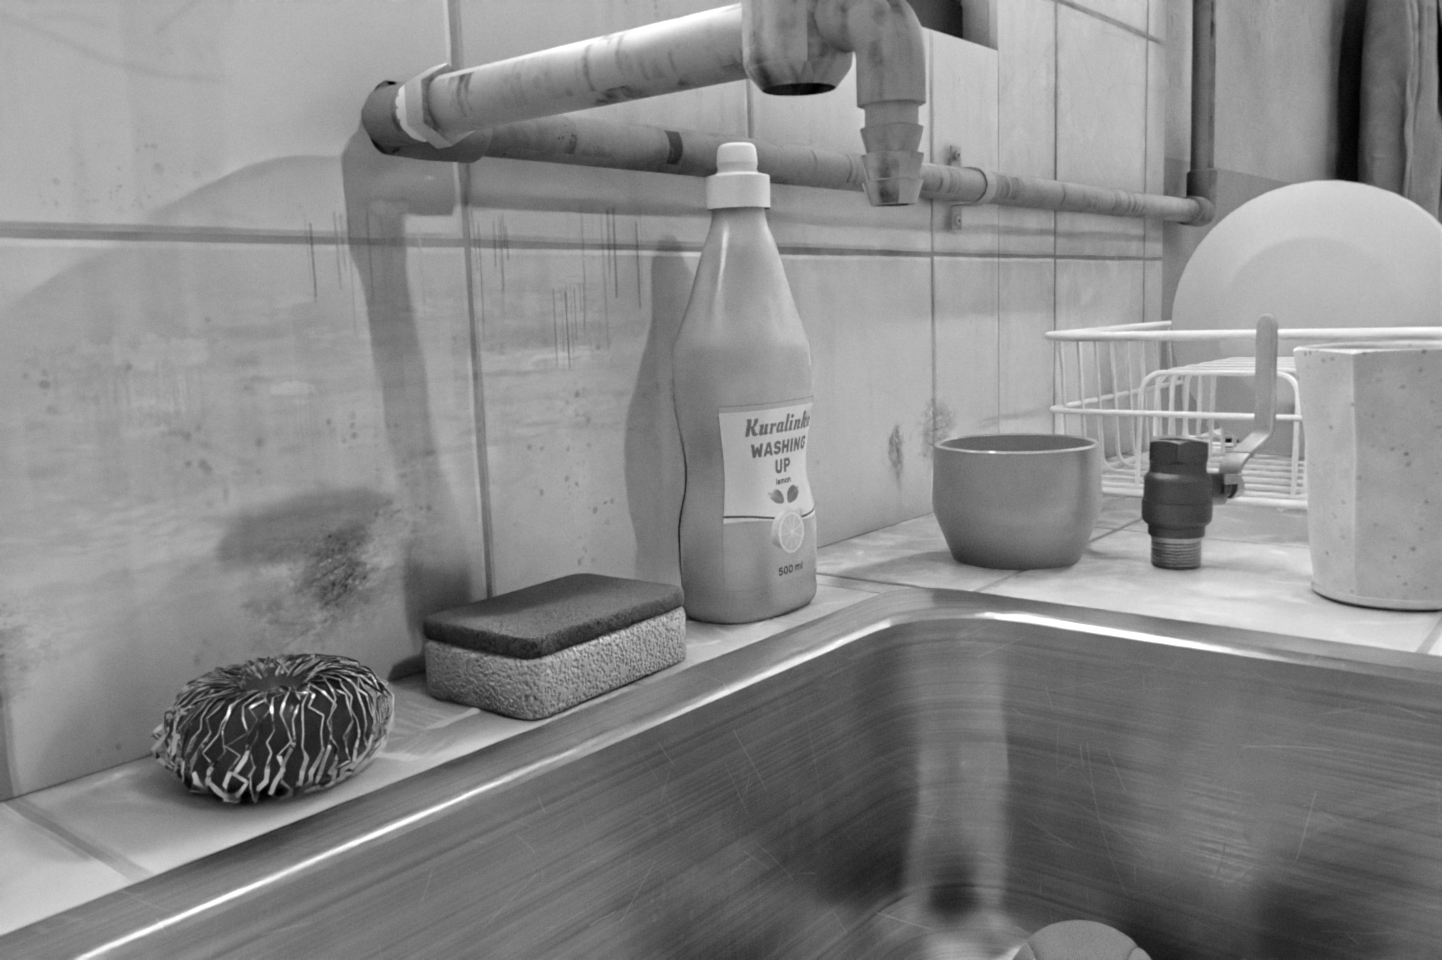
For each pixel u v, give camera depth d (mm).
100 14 389
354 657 479
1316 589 577
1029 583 623
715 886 463
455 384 510
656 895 437
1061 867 553
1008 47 882
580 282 562
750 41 324
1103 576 633
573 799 405
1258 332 648
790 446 571
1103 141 1029
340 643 474
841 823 530
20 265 375
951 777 572
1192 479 629
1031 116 919
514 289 532
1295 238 853
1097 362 852
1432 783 454
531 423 544
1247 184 1379
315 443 460
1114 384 877
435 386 502
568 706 449
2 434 375
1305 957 488
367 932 343
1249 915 501
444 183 499
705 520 554
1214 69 1151
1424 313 814
